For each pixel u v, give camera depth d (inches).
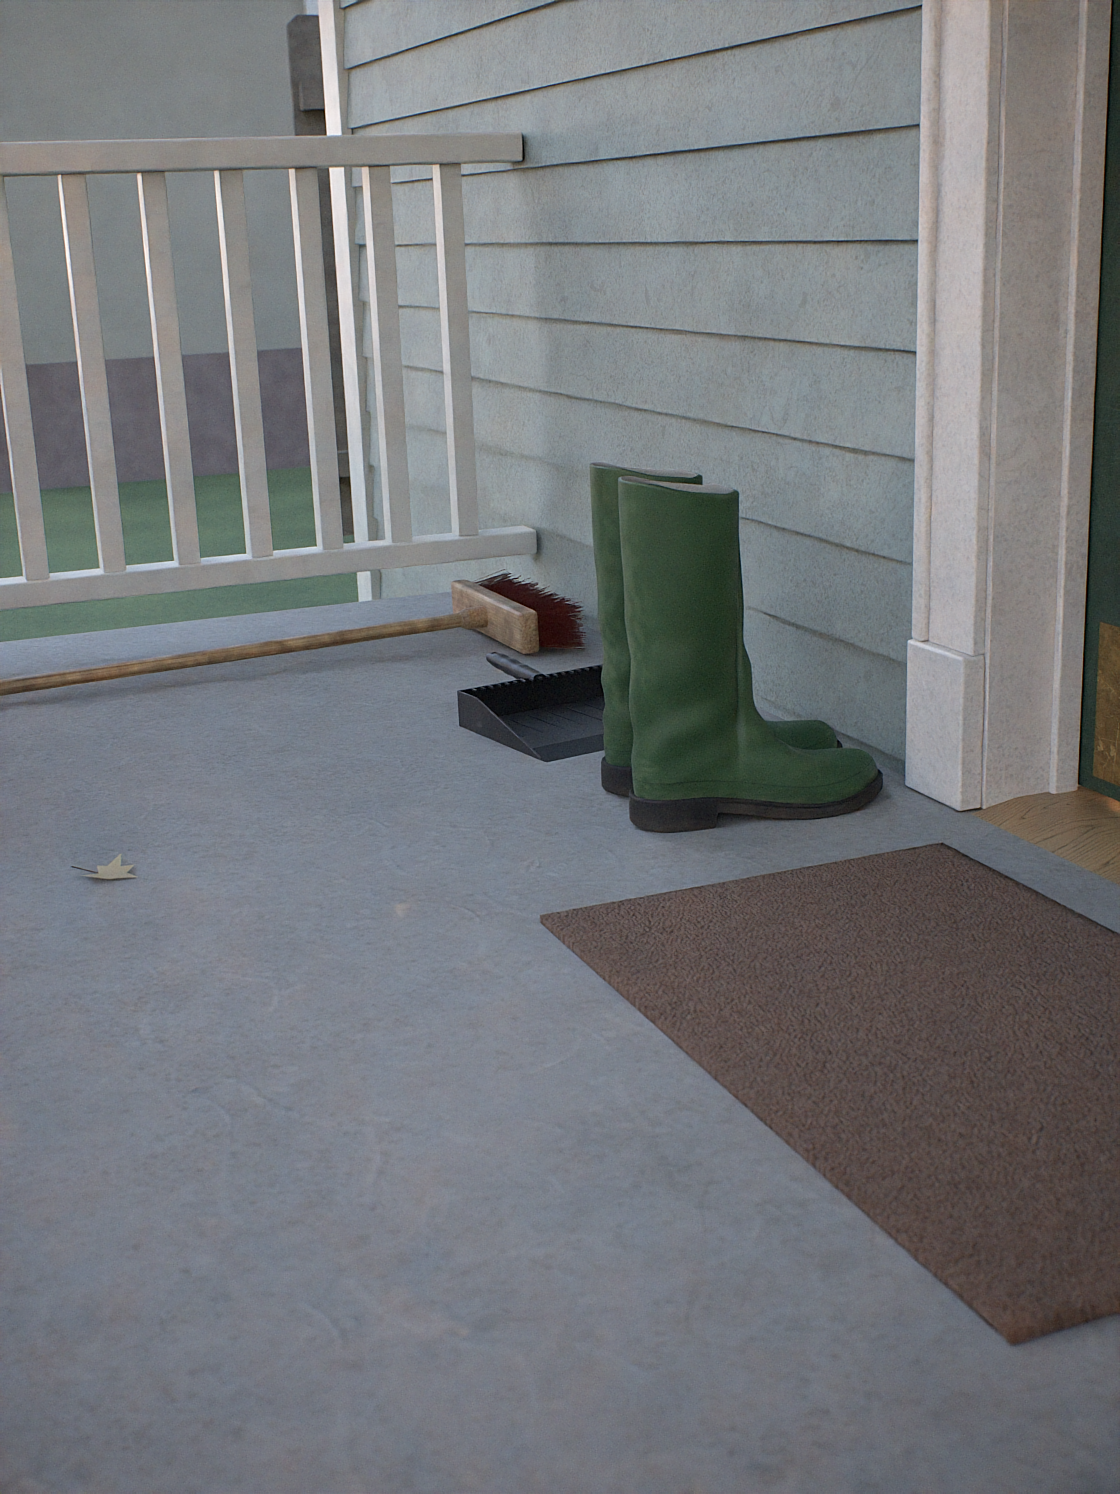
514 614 108.20
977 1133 50.48
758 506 92.38
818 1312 43.15
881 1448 38.34
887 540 81.53
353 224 151.29
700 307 95.40
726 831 76.93
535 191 114.52
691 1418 39.53
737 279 91.51
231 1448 39.15
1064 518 75.62
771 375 89.64
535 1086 54.96
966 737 77.12
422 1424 39.68
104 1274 45.90
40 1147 52.44
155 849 77.49
